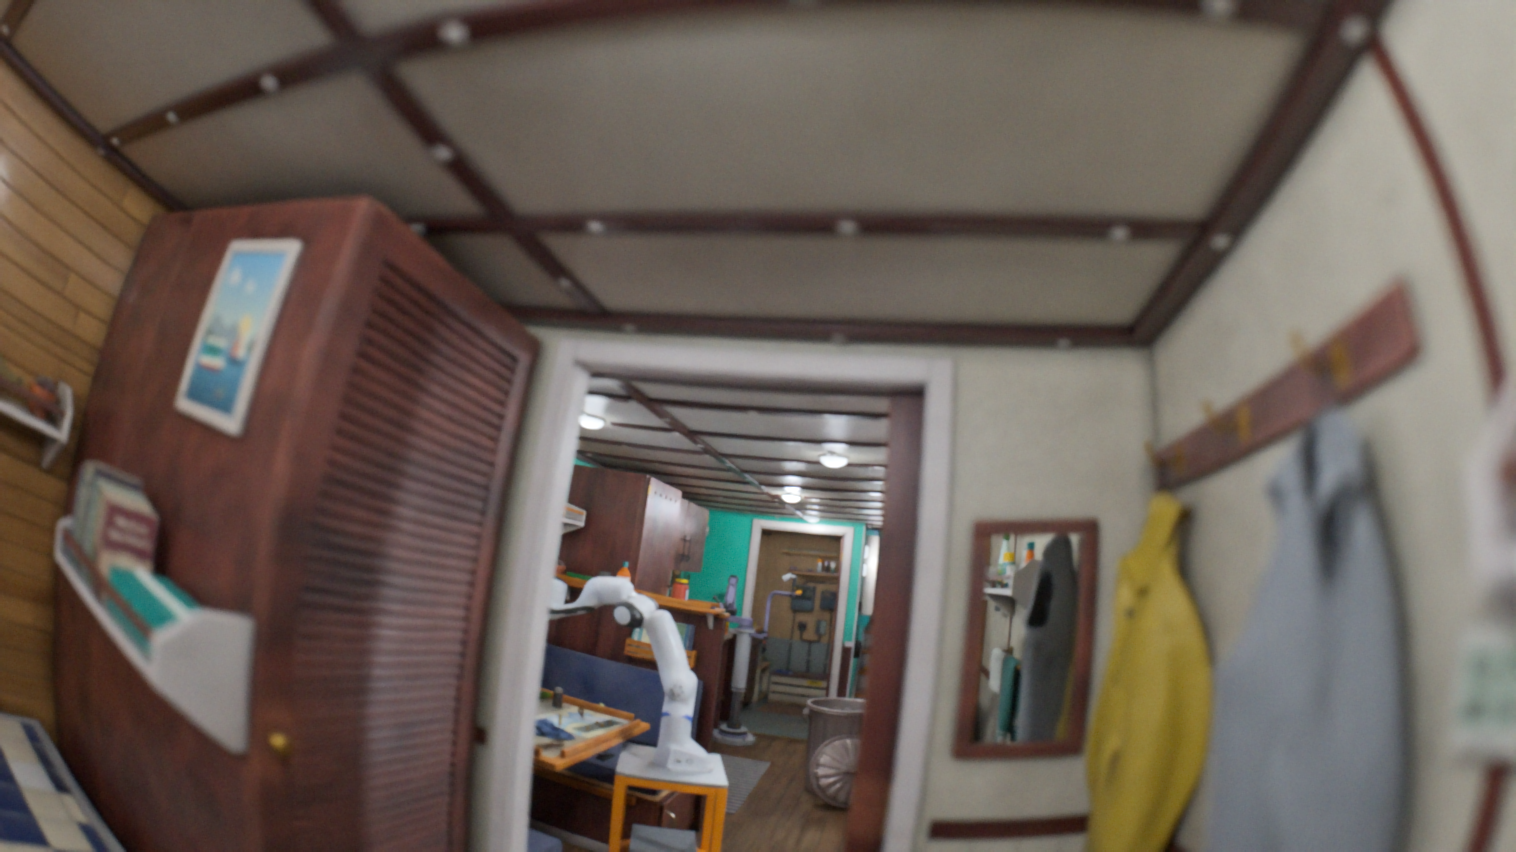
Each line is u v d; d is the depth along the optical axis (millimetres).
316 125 822
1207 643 722
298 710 592
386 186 976
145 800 390
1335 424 467
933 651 988
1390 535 384
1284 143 605
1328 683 332
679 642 2048
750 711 5230
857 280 1104
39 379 675
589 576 3107
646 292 1248
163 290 928
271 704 539
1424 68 363
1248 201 716
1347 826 223
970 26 588
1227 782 369
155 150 913
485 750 982
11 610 446
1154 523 879
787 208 924
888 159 796
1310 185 600
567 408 1338
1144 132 678
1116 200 806
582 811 1972
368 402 866
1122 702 750
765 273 1117
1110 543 1028
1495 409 270
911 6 576
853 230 929
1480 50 280
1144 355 1184
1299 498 452
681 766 1791
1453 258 343
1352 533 395
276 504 660
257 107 780
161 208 1112
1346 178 520
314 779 564
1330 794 259
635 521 3226
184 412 763
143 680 519
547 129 805
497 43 663
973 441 1173
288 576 644
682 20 622
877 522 5082
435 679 922
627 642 2786
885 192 861
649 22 627
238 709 489
